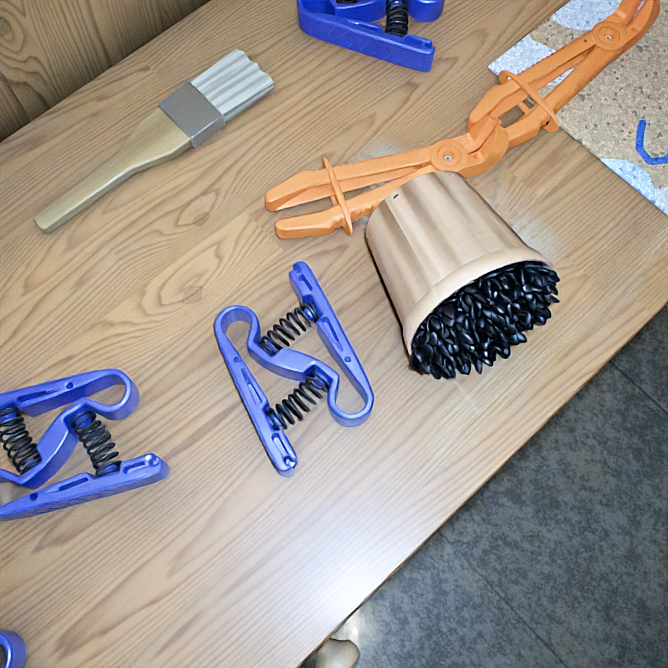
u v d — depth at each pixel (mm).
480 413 477
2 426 473
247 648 428
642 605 1227
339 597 438
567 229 524
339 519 454
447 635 1210
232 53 564
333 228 513
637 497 1289
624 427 1332
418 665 1194
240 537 450
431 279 419
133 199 531
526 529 1269
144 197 532
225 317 481
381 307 503
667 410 1344
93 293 506
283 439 448
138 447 469
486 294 406
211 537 450
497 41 582
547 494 1290
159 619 433
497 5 595
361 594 439
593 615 1222
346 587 440
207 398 480
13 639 416
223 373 486
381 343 494
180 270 512
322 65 573
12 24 502
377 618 1219
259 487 460
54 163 541
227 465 465
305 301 491
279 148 547
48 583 440
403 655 1199
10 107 551
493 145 513
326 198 532
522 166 542
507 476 1301
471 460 467
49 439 448
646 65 571
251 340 470
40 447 446
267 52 577
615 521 1275
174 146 534
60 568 443
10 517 441
